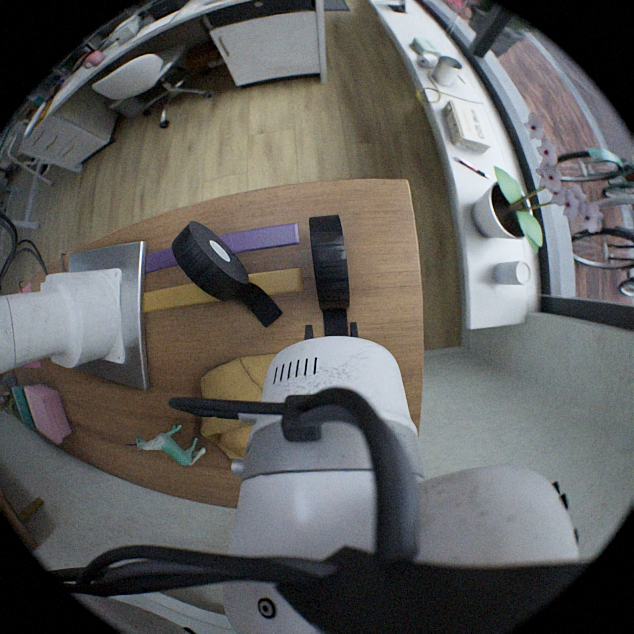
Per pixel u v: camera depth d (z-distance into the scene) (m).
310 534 0.053
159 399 0.304
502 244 0.625
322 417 0.059
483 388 0.674
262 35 0.566
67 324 0.194
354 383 0.109
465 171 0.602
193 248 0.192
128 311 0.278
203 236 0.217
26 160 1.086
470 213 0.620
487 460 0.361
